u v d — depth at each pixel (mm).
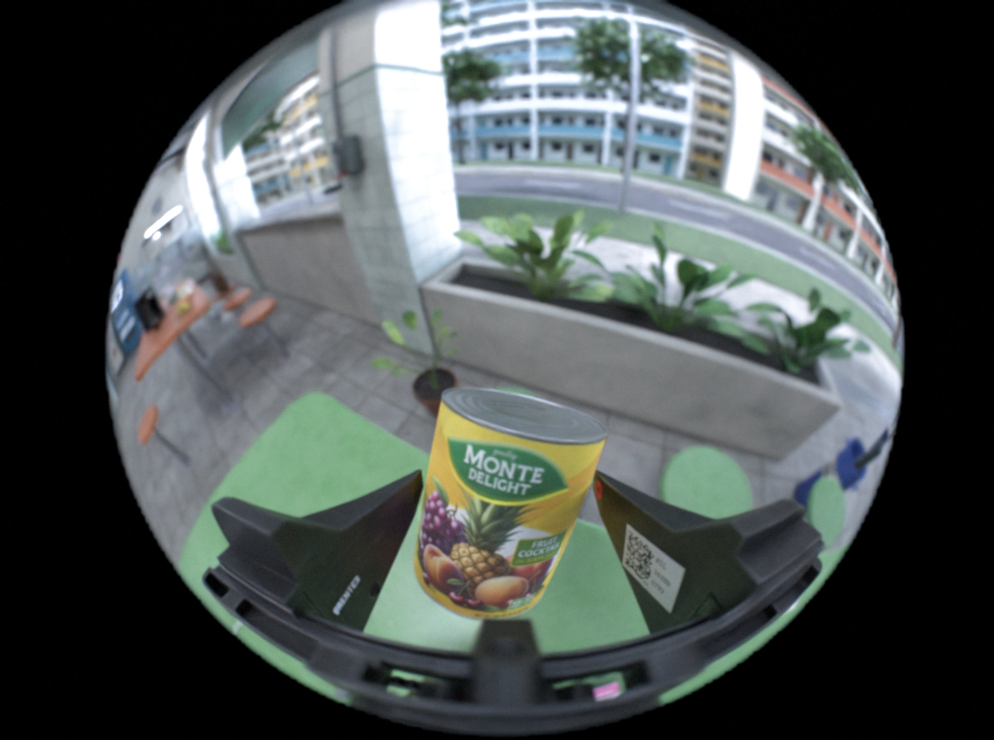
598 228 976
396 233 1020
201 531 185
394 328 953
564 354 1108
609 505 91
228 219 1788
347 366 1512
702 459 584
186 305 767
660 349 878
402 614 187
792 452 902
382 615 182
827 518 313
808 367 805
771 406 766
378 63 507
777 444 848
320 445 343
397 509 85
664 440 1090
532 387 1366
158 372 1471
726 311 770
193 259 3202
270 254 1926
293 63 543
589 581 216
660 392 1006
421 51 599
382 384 1401
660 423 1125
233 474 283
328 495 287
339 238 1343
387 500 80
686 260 735
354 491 295
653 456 1037
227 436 1072
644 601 57
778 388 708
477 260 1407
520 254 900
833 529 263
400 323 1470
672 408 1031
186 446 949
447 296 1178
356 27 350
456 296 1153
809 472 782
